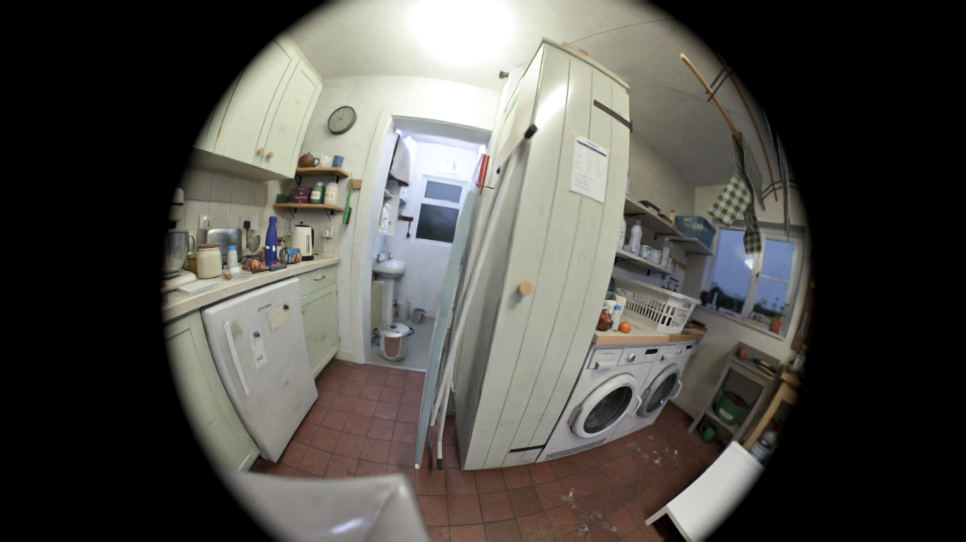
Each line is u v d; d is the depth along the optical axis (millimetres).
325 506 144
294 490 135
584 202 565
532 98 488
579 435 828
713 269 1363
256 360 459
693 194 1411
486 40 651
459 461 868
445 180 2445
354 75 857
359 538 134
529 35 574
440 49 730
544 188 531
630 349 789
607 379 822
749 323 834
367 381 1294
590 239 600
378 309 1876
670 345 896
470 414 769
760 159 467
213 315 266
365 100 967
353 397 1096
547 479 801
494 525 535
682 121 742
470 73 967
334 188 1014
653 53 396
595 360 746
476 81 1052
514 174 602
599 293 659
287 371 660
